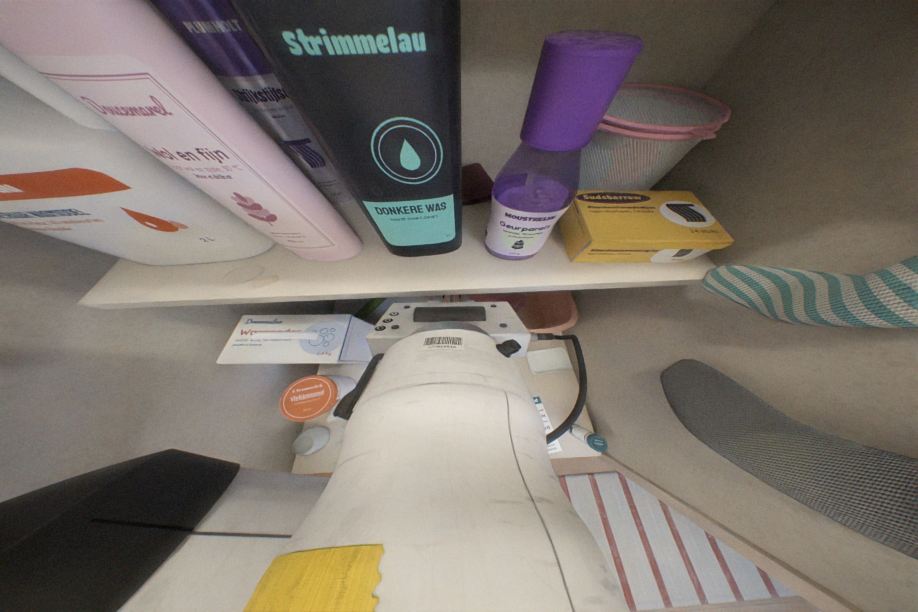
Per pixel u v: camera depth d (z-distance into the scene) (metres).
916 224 0.141
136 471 0.071
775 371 0.209
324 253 0.224
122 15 0.079
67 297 0.222
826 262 0.176
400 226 0.189
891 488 0.134
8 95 0.126
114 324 0.251
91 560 0.052
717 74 0.236
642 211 0.219
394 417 0.068
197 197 0.179
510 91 0.247
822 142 0.173
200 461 0.086
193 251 0.216
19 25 0.076
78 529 0.055
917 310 0.124
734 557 0.951
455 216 0.193
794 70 0.184
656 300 0.329
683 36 0.211
